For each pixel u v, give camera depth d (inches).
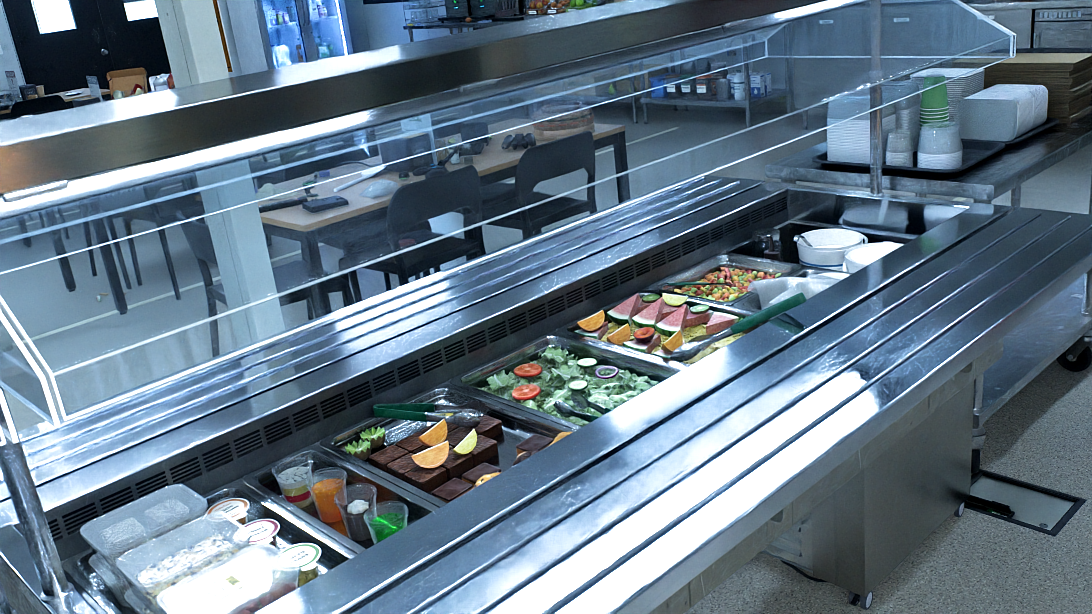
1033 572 99.56
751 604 99.96
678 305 95.79
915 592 98.79
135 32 435.06
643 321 93.35
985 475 117.09
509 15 408.38
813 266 107.66
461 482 69.99
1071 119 122.86
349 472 72.85
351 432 78.78
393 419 81.29
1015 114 116.32
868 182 112.03
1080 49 141.18
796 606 98.88
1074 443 121.04
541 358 90.29
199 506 70.82
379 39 482.69
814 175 116.77
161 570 59.45
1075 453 118.95
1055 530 105.35
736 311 92.72
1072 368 137.91
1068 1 238.85
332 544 63.52
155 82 311.61
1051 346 126.80
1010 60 126.96
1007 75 126.49
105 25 426.07
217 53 96.21
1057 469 116.21
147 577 59.02
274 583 56.25
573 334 91.91
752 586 102.59
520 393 82.90
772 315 80.32
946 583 99.52
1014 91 120.20
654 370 84.12
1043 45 246.19
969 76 123.43
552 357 88.55
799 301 79.19
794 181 121.30
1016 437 123.88
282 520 67.61
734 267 107.78
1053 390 134.02
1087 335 134.45
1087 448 119.67
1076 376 136.97
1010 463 118.55
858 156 114.69
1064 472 115.46
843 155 116.08
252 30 446.70
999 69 126.77
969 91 124.06
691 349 83.85
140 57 438.37
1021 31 249.73
